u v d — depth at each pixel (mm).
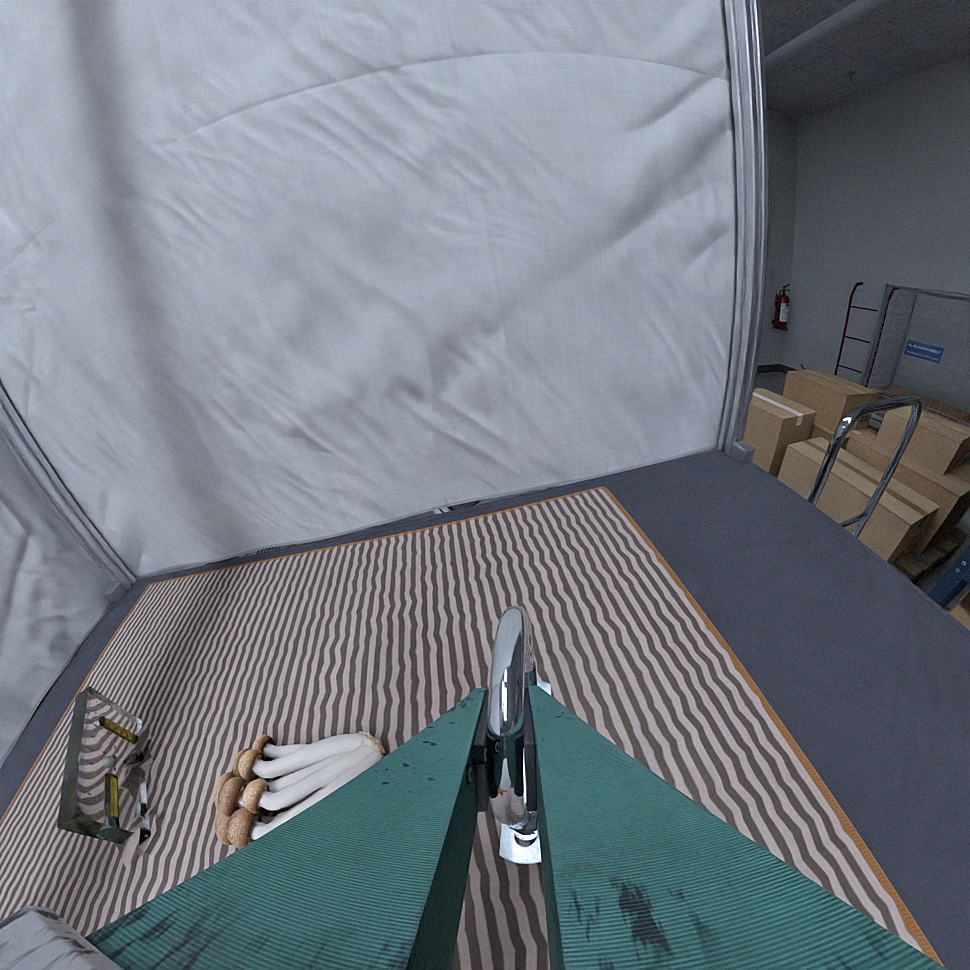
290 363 228
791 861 65
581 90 141
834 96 1068
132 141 111
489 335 243
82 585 246
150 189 133
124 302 171
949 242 933
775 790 89
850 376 2137
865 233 1492
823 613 147
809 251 2087
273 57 106
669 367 270
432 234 198
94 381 194
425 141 159
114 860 81
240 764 117
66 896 60
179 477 260
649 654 166
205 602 262
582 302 232
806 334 2505
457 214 191
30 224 112
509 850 88
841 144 1292
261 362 222
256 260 182
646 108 147
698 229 203
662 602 192
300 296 205
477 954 67
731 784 98
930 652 98
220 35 88
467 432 288
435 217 192
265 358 221
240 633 227
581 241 206
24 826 80
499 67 131
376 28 108
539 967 61
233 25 87
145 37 73
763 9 620
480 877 92
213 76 103
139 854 86
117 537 282
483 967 63
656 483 297
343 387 249
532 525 281
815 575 170
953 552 729
